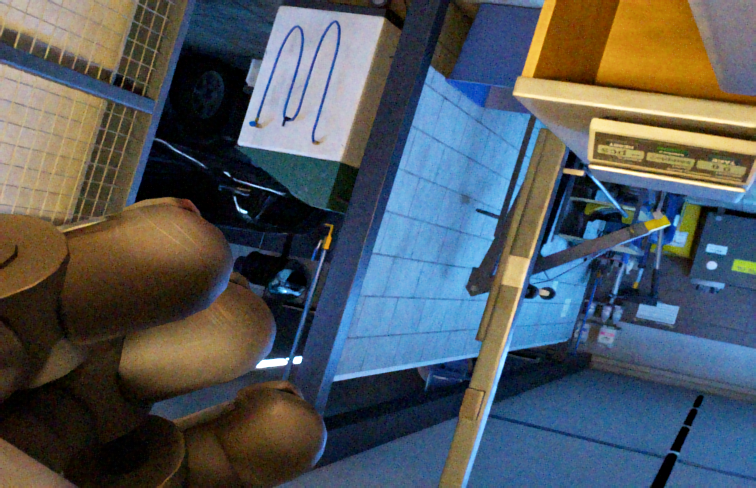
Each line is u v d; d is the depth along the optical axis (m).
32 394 0.111
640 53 2.191
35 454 0.110
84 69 2.539
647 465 6.100
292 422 0.130
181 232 0.104
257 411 0.130
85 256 0.100
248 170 8.198
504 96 4.855
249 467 0.128
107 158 2.636
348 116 4.429
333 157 4.433
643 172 1.790
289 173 4.492
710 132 1.692
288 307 12.081
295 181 4.479
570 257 5.241
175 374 0.119
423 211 4.816
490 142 5.541
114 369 0.117
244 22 5.764
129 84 2.636
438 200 4.981
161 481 0.123
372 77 4.474
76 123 2.569
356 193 4.234
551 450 5.988
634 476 5.659
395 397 6.904
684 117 1.605
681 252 11.425
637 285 9.779
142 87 2.597
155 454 0.127
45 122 2.462
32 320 0.098
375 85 4.530
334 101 4.457
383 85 4.614
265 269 13.036
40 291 0.096
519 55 4.220
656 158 1.742
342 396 6.518
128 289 0.101
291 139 4.504
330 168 4.433
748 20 0.421
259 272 13.064
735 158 1.671
